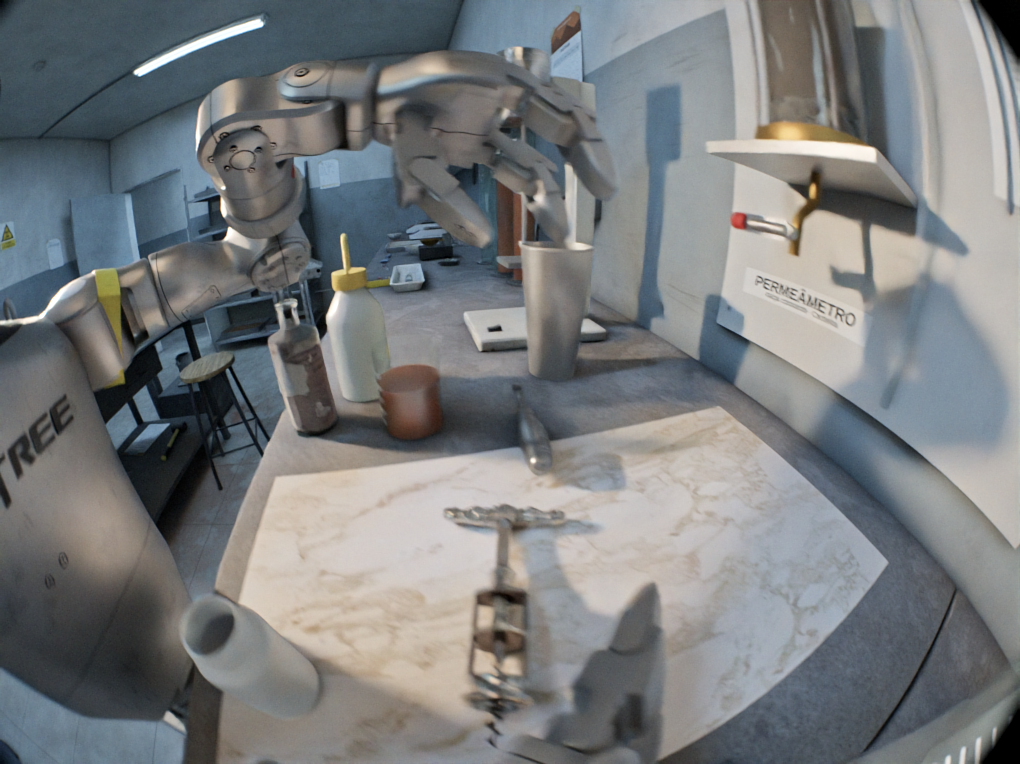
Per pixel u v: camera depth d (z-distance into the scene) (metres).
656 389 0.456
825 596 0.159
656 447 0.346
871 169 0.118
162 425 1.588
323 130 0.157
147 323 0.190
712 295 0.487
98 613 0.096
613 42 0.515
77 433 0.118
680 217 0.519
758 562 0.206
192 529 1.180
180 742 0.395
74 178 1.478
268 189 0.181
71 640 0.065
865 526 0.200
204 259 0.221
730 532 0.238
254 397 2.262
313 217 3.139
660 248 0.592
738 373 0.455
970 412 0.106
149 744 0.325
